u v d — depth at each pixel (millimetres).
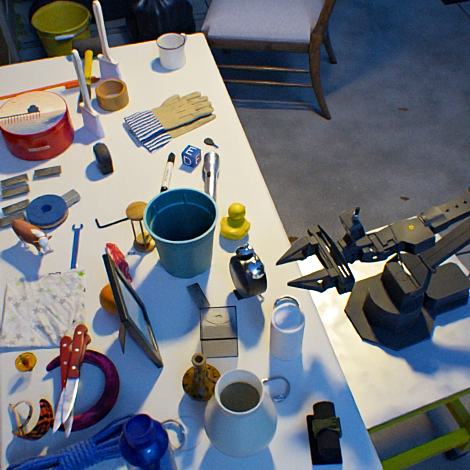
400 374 1378
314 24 2594
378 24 3374
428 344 1423
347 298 1508
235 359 1296
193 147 1650
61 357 1264
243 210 1467
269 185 2637
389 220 2494
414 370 1383
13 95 1873
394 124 2857
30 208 1550
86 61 1923
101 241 1508
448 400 1375
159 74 1923
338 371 1272
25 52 3310
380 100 2968
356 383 1368
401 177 2643
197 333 1338
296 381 1260
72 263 1463
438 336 1435
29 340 1334
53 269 1459
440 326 1451
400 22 3379
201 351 1310
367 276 1548
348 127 2854
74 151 1714
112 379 1228
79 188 1624
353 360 1403
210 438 1108
